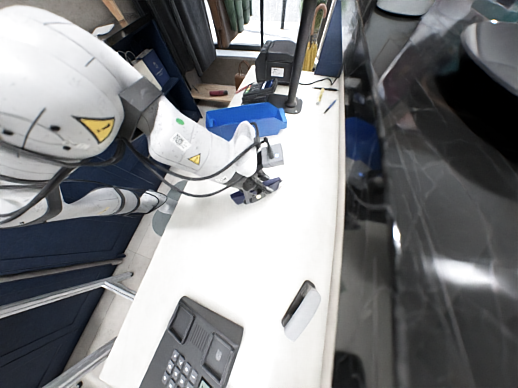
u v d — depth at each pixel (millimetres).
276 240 347
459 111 73
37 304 515
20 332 547
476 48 87
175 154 134
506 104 57
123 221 953
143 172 1031
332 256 326
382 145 66
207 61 1187
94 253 802
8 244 488
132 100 103
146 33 867
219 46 944
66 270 689
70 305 718
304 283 300
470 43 84
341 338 60
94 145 91
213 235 356
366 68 98
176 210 387
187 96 1327
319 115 514
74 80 69
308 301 248
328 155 440
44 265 595
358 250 66
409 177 58
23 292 541
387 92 81
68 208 218
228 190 405
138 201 433
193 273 322
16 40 55
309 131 483
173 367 227
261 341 267
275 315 284
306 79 614
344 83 142
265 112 458
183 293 306
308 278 310
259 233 355
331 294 287
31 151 90
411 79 87
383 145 66
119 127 105
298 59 376
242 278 315
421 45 107
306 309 243
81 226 717
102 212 306
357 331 52
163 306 296
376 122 74
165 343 248
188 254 340
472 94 71
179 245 349
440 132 67
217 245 346
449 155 61
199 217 376
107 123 88
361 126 90
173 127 122
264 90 478
